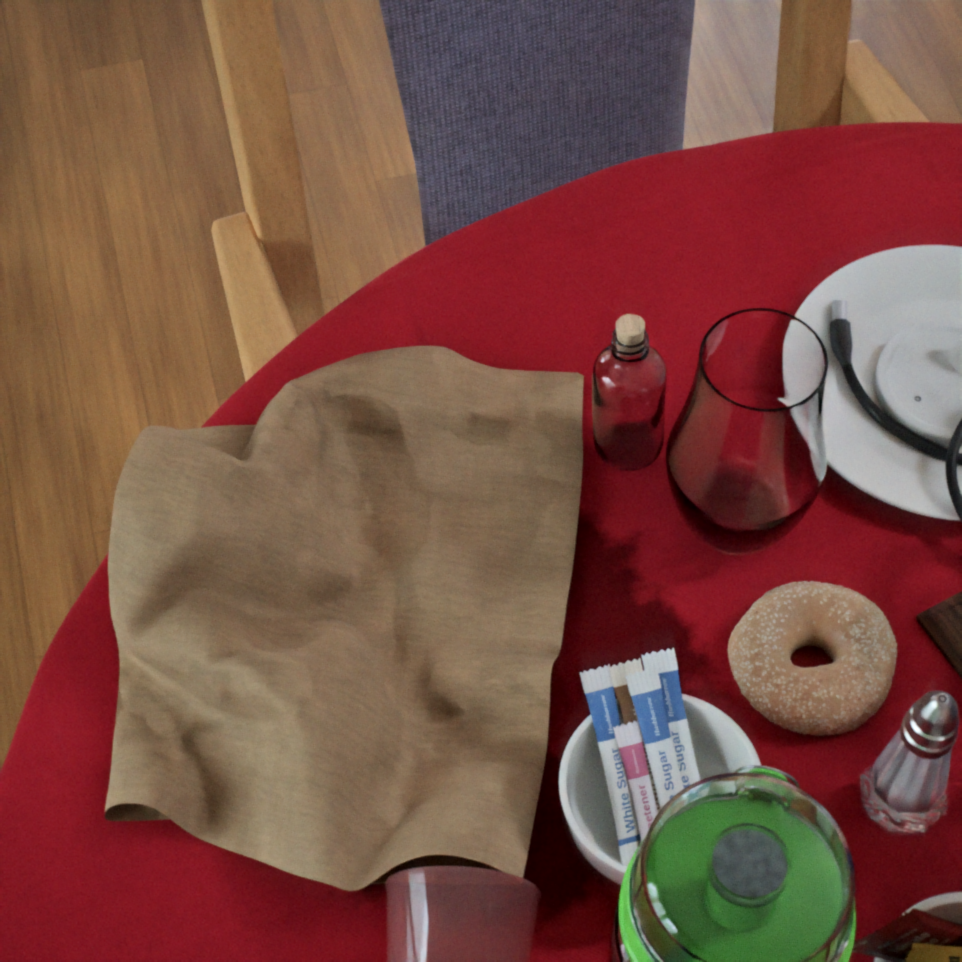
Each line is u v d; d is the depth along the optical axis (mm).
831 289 1159
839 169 1227
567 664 1044
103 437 2036
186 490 1009
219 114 2275
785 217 1207
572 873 981
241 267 1361
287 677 989
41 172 2229
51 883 981
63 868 985
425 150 1380
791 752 1016
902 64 2310
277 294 1350
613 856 975
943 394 1120
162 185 2218
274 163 1334
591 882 979
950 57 2315
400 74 1333
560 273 1185
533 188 1414
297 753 964
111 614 1032
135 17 2359
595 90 1371
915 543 1083
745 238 1199
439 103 1345
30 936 966
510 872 933
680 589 1067
